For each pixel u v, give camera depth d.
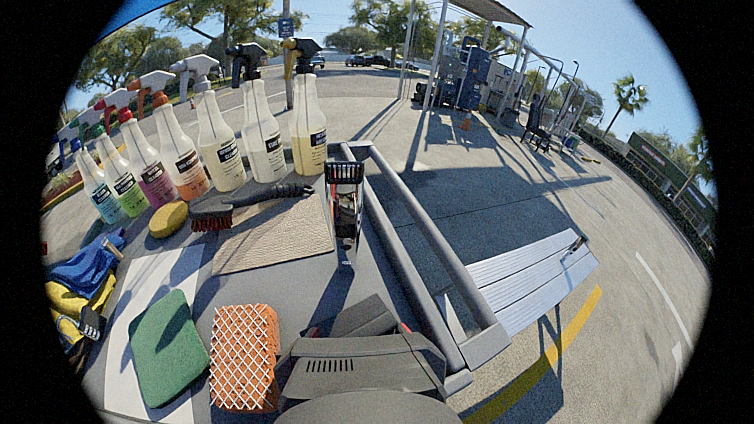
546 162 3.361
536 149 3.701
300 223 0.344
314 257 0.301
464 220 1.638
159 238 0.267
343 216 0.196
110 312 0.138
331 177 0.164
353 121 3.174
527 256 0.755
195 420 0.106
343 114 3.461
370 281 0.283
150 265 0.226
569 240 0.869
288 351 0.109
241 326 0.176
